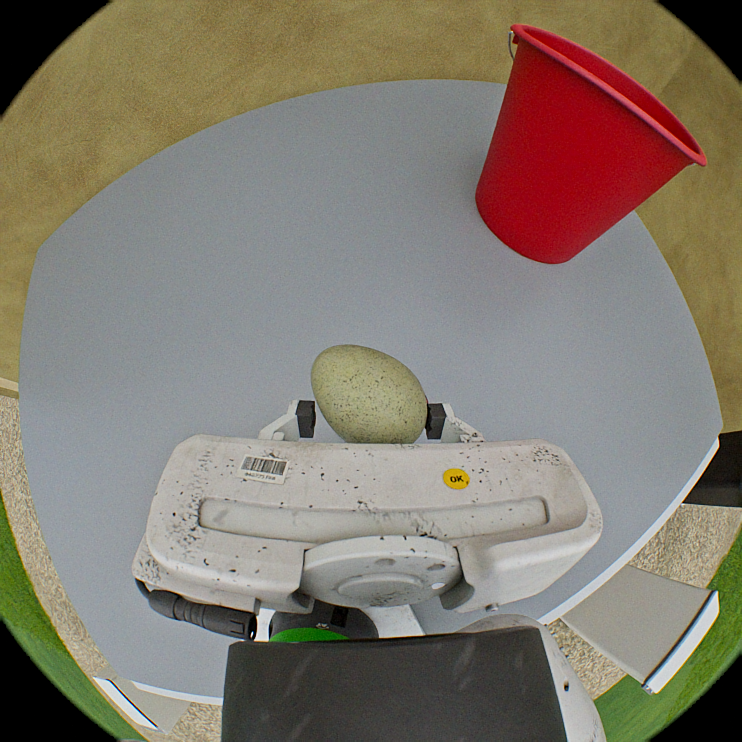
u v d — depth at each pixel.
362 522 0.103
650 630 0.455
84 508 0.309
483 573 0.079
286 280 0.417
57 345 0.369
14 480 0.865
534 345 0.416
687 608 0.385
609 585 0.846
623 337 0.432
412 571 0.085
